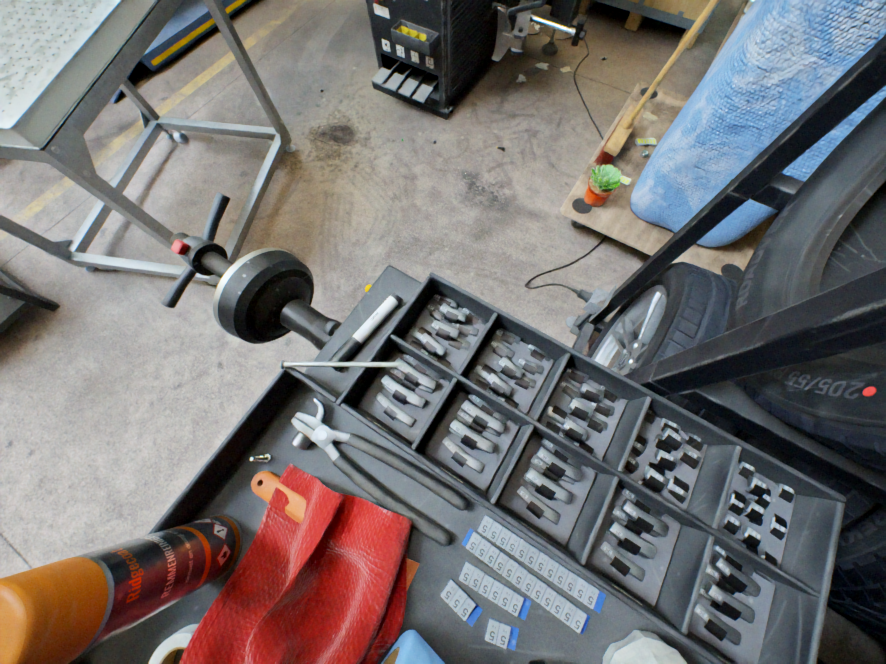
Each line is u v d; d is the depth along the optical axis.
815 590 0.305
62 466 1.196
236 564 0.359
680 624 0.301
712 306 0.679
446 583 0.350
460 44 1.550
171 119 1.669
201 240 0.660
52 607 0.194
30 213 1.612
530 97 1.848
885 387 0.266
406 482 0.385
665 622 0.299
